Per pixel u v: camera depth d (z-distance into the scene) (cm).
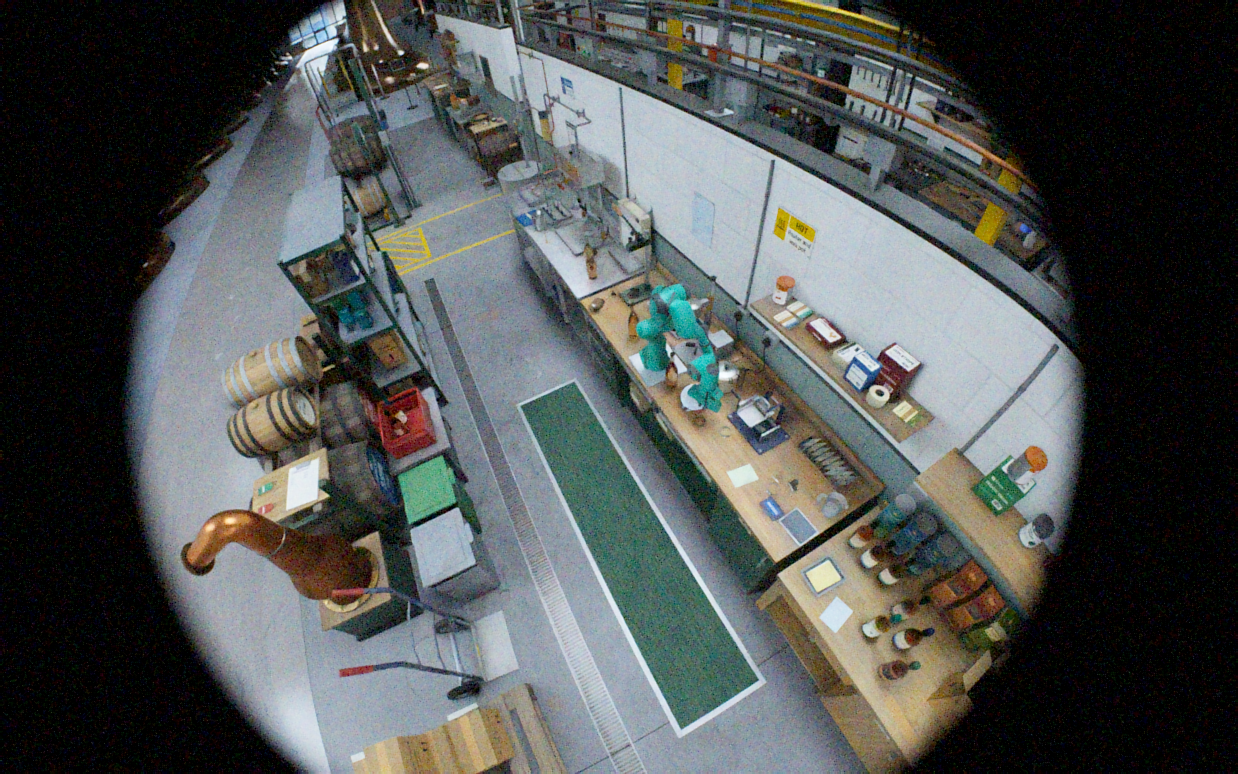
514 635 259.3
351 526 268.3
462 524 245.1
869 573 188.8
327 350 314.1
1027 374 117.6
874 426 194.7
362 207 592.6
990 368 130.0
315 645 261.9
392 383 336.9
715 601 260.0
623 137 290.5
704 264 272.9
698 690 230.5
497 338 426.8
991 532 133.3
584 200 409.0
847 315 182.8
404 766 158.6
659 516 297.4
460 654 254.5
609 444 337.3
